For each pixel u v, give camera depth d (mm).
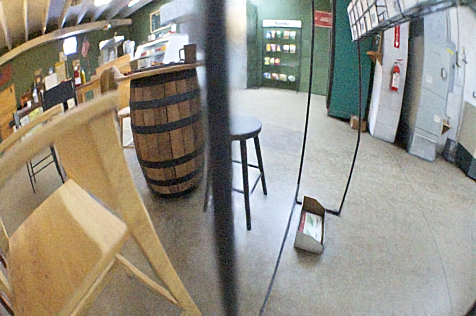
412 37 1392
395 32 1397
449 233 591
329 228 929
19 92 2287
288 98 3732
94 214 288
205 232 947
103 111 186
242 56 4153
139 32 6267
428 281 449
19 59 1903
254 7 4042
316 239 856
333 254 786
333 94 2566
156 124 909
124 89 2959
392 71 1600
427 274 484
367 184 1235
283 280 710
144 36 6225
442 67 993
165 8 4406
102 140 193
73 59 4397
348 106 2509
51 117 290
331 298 602
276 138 1965
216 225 77
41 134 101
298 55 4215
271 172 1423
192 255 822
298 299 627
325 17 3489
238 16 3780
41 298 105
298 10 3730
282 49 4342
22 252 138
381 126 1966
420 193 1039
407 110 1730
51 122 114
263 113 2746
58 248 196
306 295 637
